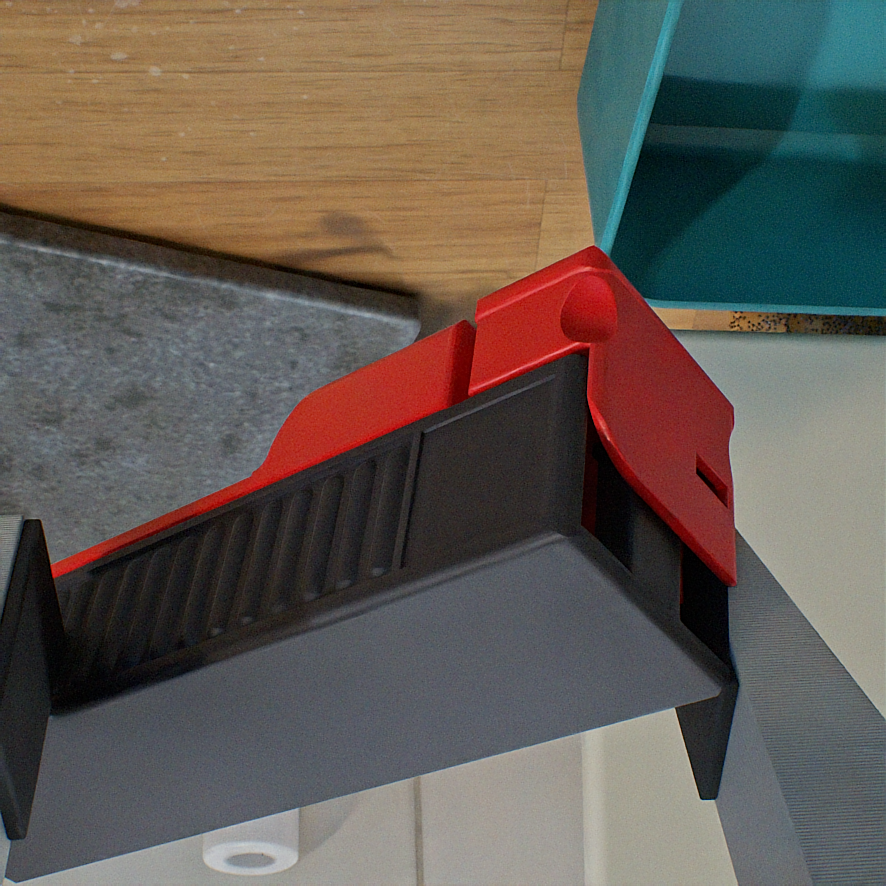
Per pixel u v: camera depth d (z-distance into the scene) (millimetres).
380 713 159
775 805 136
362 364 459
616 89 333
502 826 699
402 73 379
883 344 370
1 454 493
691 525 148
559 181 414
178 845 689
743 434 360
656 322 159
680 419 155
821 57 375
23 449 491
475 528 139
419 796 706
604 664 146
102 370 457
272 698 159
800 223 385
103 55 370
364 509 153
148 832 190
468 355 161
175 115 388
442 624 144
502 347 154
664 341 159
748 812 146
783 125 394
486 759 718
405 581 140
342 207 419
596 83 355
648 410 149
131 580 175
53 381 460
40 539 166
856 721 141
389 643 147
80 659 171
